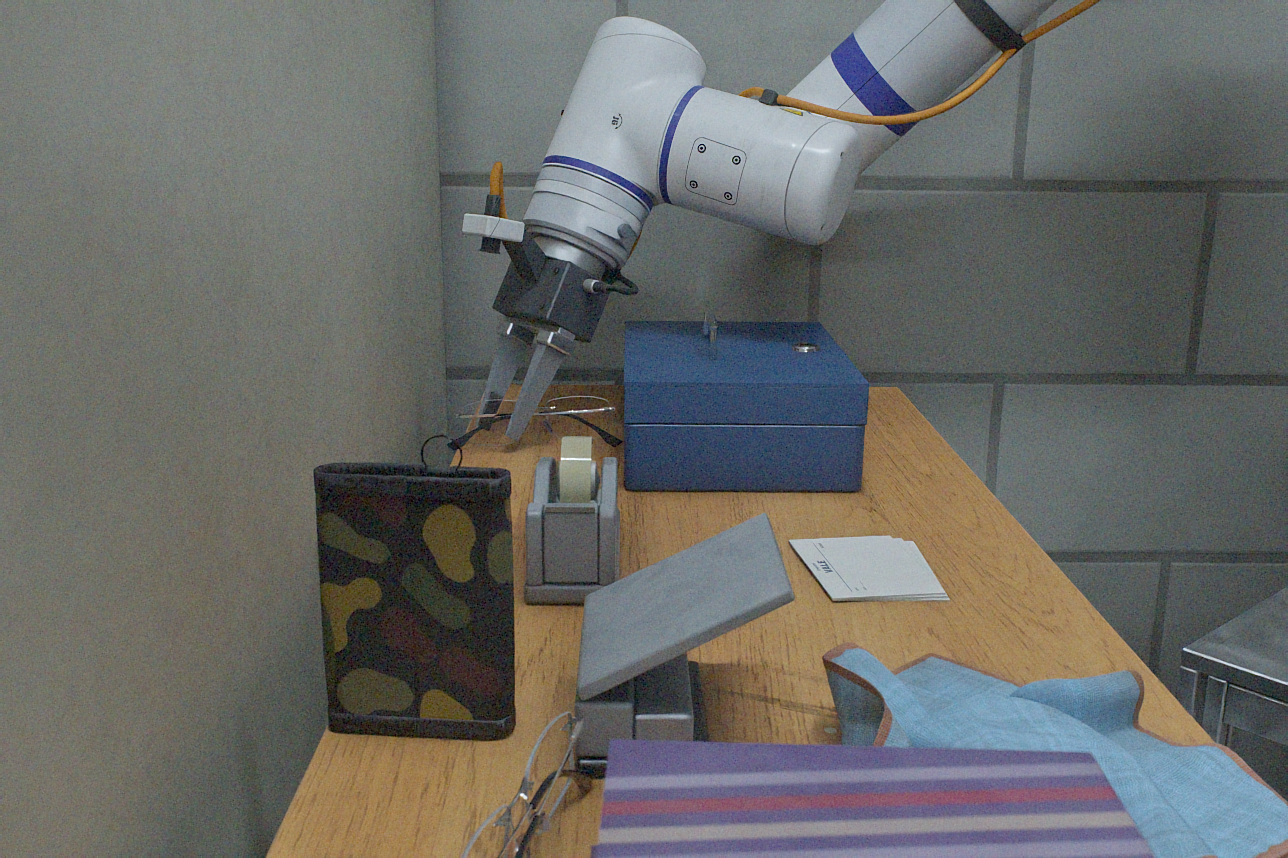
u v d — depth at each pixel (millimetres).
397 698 587
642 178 1039
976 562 817
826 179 979
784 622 722
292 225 707
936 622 725
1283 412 1350
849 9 1237
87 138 439
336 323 815
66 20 423
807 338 1094
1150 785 505
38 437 404
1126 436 1355
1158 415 1349
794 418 936
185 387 537
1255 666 1041
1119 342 1328
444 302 1308
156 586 506
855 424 938
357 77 874
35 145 401
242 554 619
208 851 573
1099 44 1249
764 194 998
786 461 945
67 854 428
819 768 354
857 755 361
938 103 1054
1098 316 1320
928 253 1301
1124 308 1319
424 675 583
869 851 316
